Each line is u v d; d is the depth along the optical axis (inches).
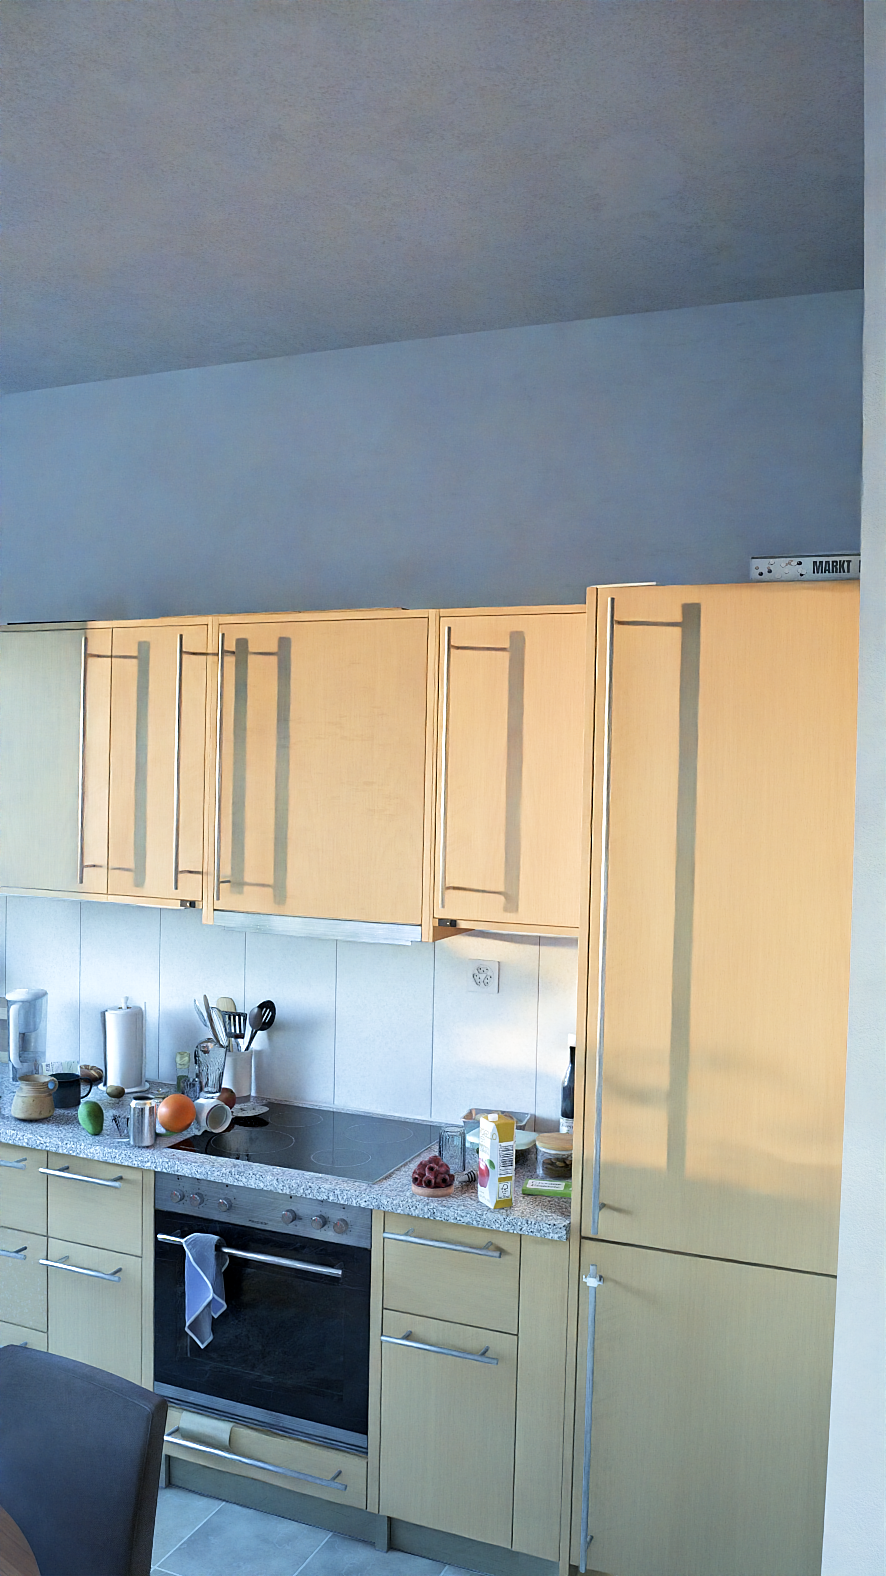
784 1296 98.27
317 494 140.58
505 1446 107.55
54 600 155.02
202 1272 115.72
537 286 119.93
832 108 85.47
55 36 78.61
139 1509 74.56
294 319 130.25
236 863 128.98
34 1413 79.44
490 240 109.60
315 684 125.26
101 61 81.60
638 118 87.93
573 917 115.10
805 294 119.70
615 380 127.19
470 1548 111.92
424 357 135.38
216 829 126.98
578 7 74.83
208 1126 126.64
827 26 75.74
